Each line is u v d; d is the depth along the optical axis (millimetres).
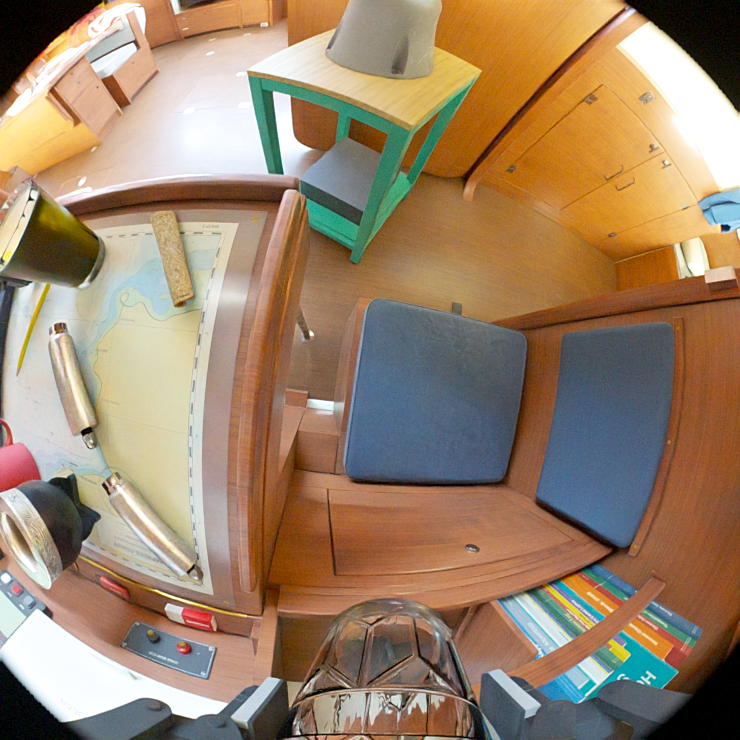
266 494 228
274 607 215
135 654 109
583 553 298
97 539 172
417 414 577
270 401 221
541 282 1173
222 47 769
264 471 222
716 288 145
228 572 201
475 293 1109
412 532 398
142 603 181
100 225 164
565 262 1205
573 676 100
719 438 147
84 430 152
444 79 323
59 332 142
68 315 163
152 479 187
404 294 1057
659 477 239
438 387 582
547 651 151
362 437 565
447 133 759
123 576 181
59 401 164
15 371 144
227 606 200
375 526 408
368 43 228
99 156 728
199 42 707
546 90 403
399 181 885
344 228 861
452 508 499
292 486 514
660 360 255
